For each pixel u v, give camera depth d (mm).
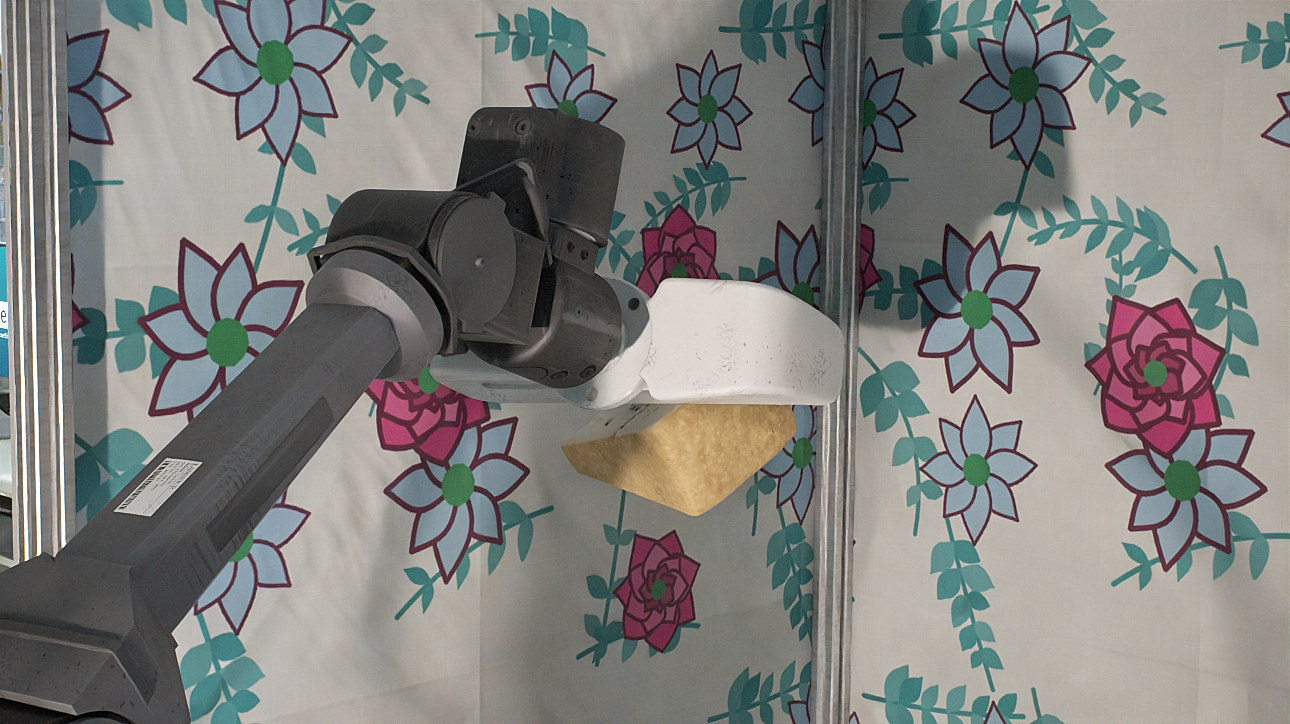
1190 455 1149
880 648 1327
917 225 1280
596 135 843
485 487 1125
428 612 1104
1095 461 1196
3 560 3913
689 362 876
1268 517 1117
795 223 1296
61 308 908
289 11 1004
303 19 1011
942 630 1289
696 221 1229
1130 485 1180
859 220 1312
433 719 1113
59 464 916
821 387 893
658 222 1206
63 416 913
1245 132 1111
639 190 1192
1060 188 1201
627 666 1220
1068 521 1213
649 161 1196
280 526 1028
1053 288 1209
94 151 934
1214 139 1125
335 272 747
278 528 1027
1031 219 1217
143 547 646
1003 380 1240
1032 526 1232
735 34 1240
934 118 1265
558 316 828
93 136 933
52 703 598
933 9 1259
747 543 1290
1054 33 1196
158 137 957
